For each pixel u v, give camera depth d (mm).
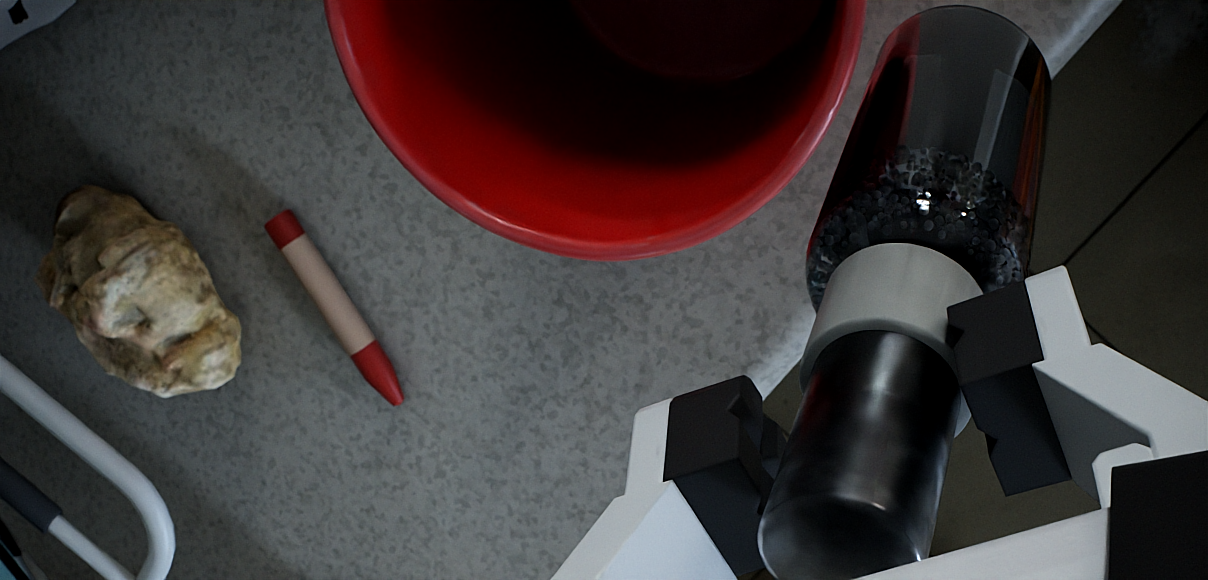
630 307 354
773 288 338
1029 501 1300
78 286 368
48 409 345
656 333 356
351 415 402
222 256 387
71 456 451
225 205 377
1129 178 1101
